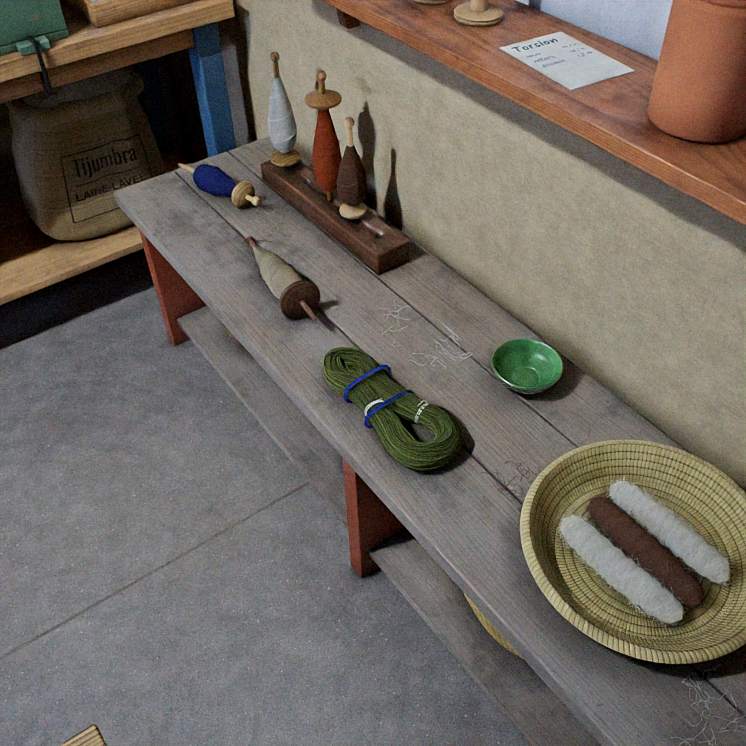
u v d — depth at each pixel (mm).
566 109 881
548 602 1041
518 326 1428
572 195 1205
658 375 1221
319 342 1407
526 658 1011
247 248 1611
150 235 1664
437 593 1460
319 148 1538
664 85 810
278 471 1783
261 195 1751
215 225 1671
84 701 1417
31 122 1879
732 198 752
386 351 1388
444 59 1012
